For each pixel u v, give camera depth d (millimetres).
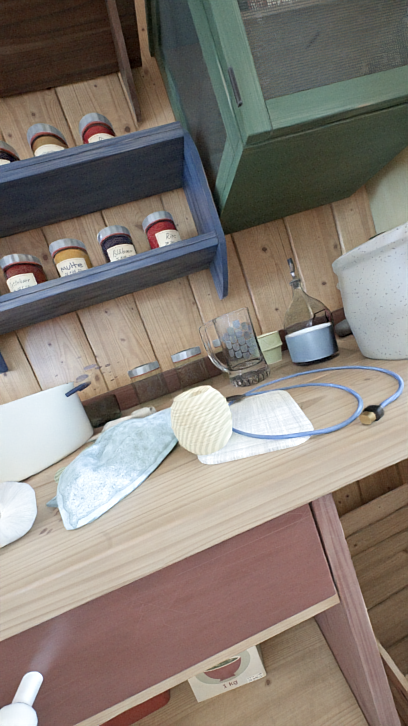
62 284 480
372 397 242
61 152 458
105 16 497
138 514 187
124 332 662
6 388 633
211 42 349
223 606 198
